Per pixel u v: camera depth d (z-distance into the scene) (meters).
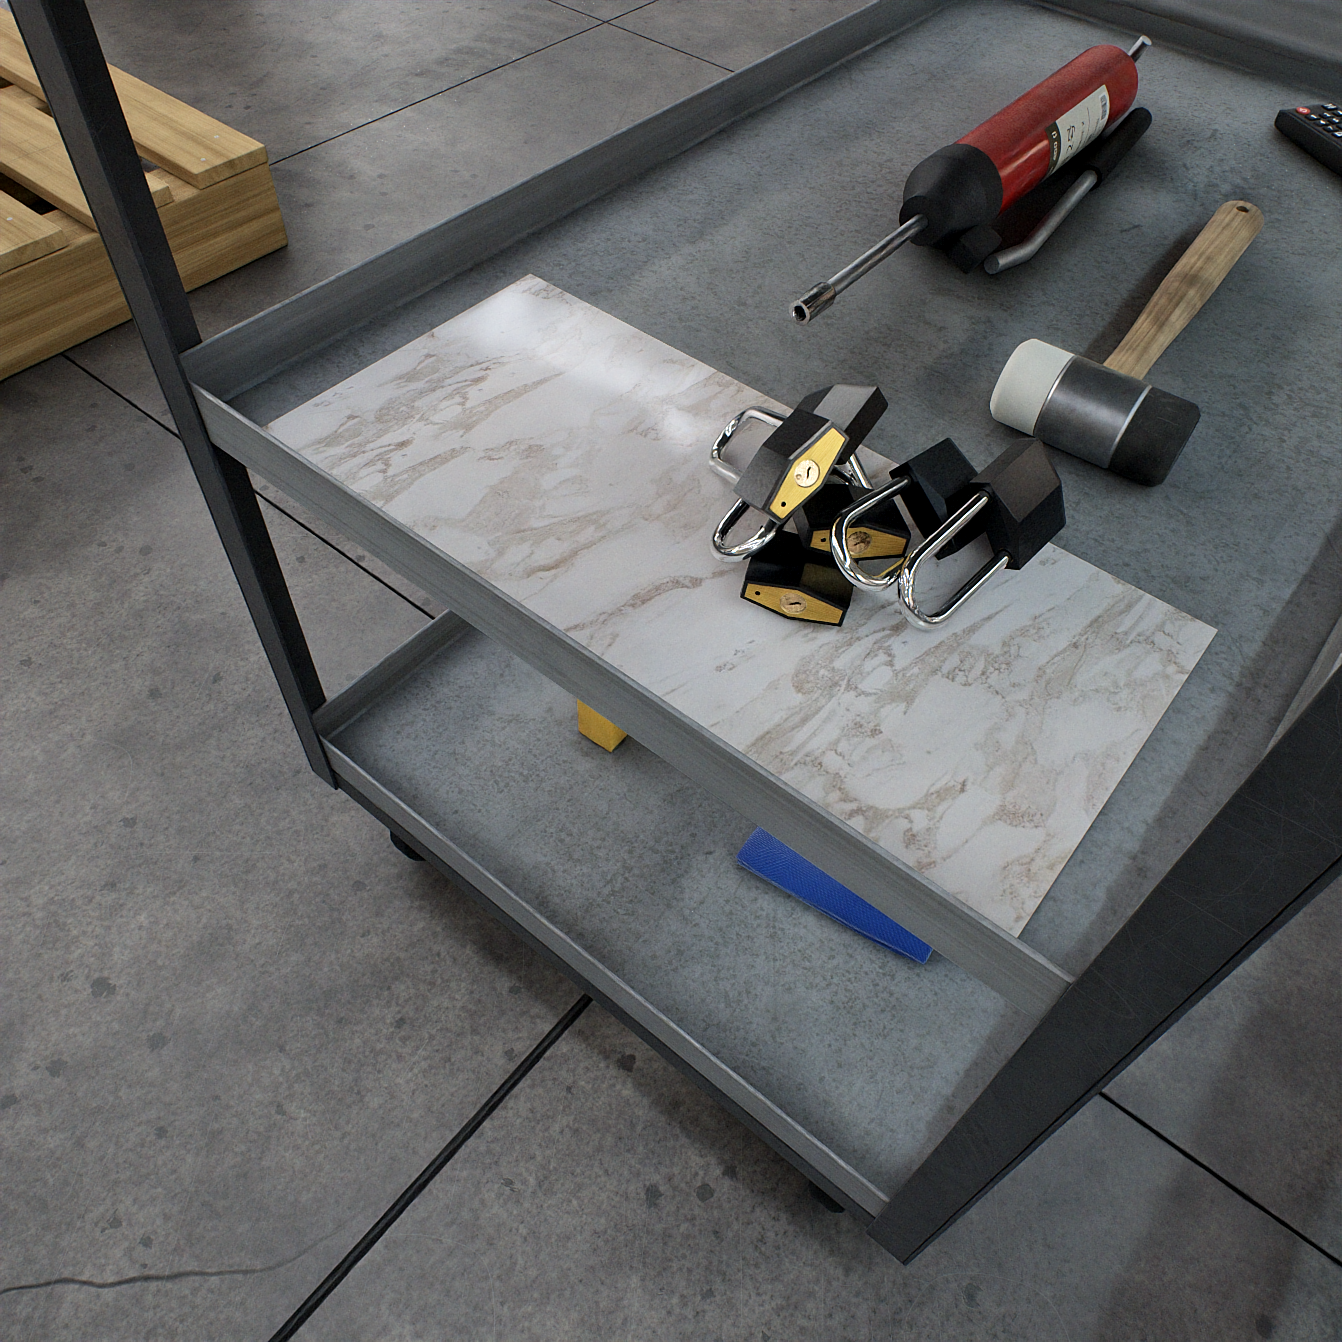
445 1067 0.835
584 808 0.803
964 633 0.508
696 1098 0.829
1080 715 0.480
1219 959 0.306
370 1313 0.730
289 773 0.995
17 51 1.582
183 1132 0.797
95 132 0.445
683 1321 0.736
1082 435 0.566
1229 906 0.291
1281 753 0.250
